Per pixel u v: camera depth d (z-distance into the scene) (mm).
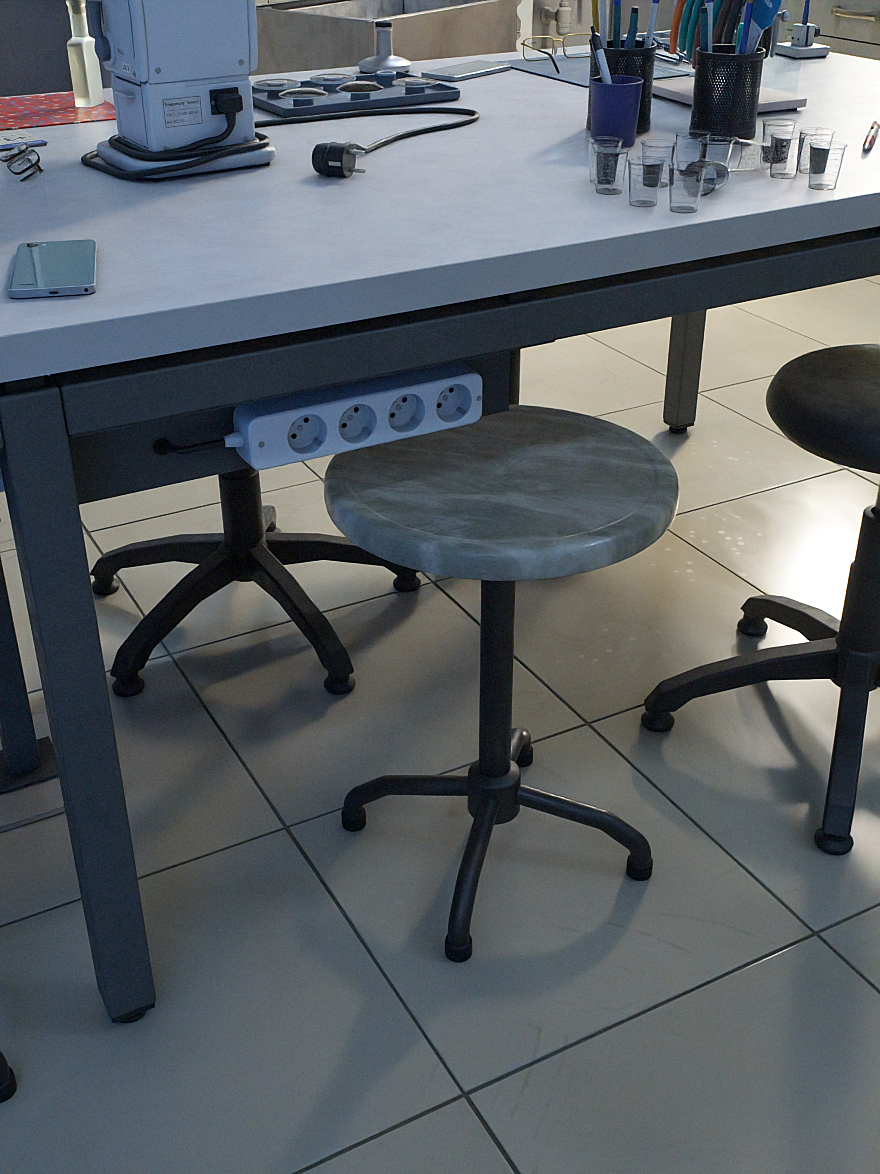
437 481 1346
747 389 2935
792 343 3190
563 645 2025
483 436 1444
